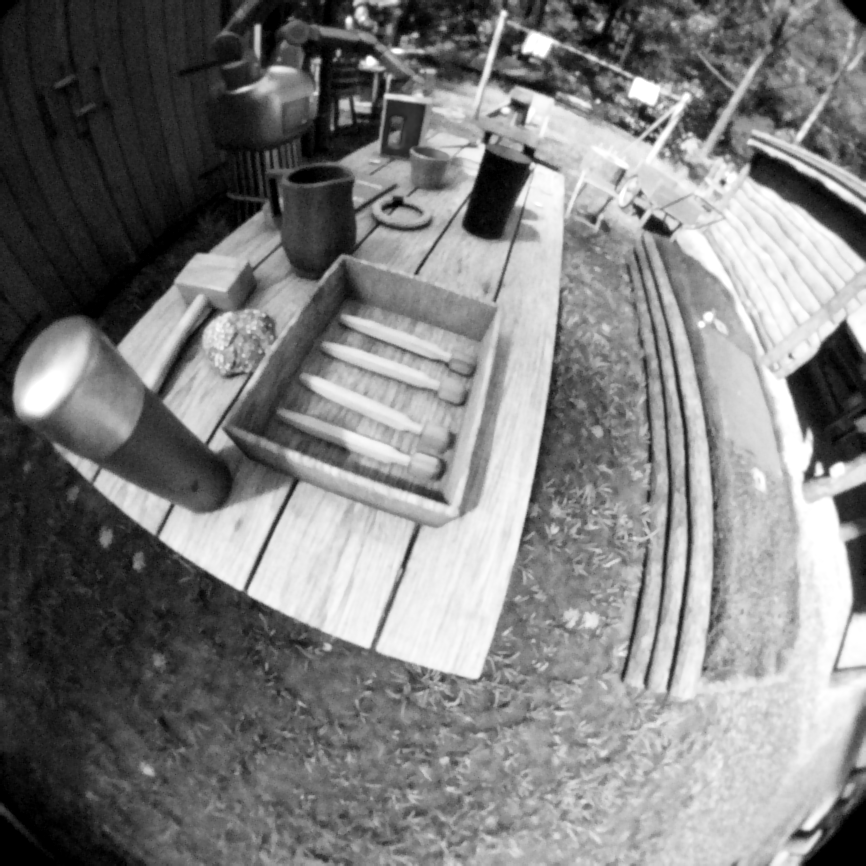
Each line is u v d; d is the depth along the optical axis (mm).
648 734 771
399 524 363
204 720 618
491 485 406
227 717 647
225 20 738
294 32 618
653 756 712
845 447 2353
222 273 417
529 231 731
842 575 1313
